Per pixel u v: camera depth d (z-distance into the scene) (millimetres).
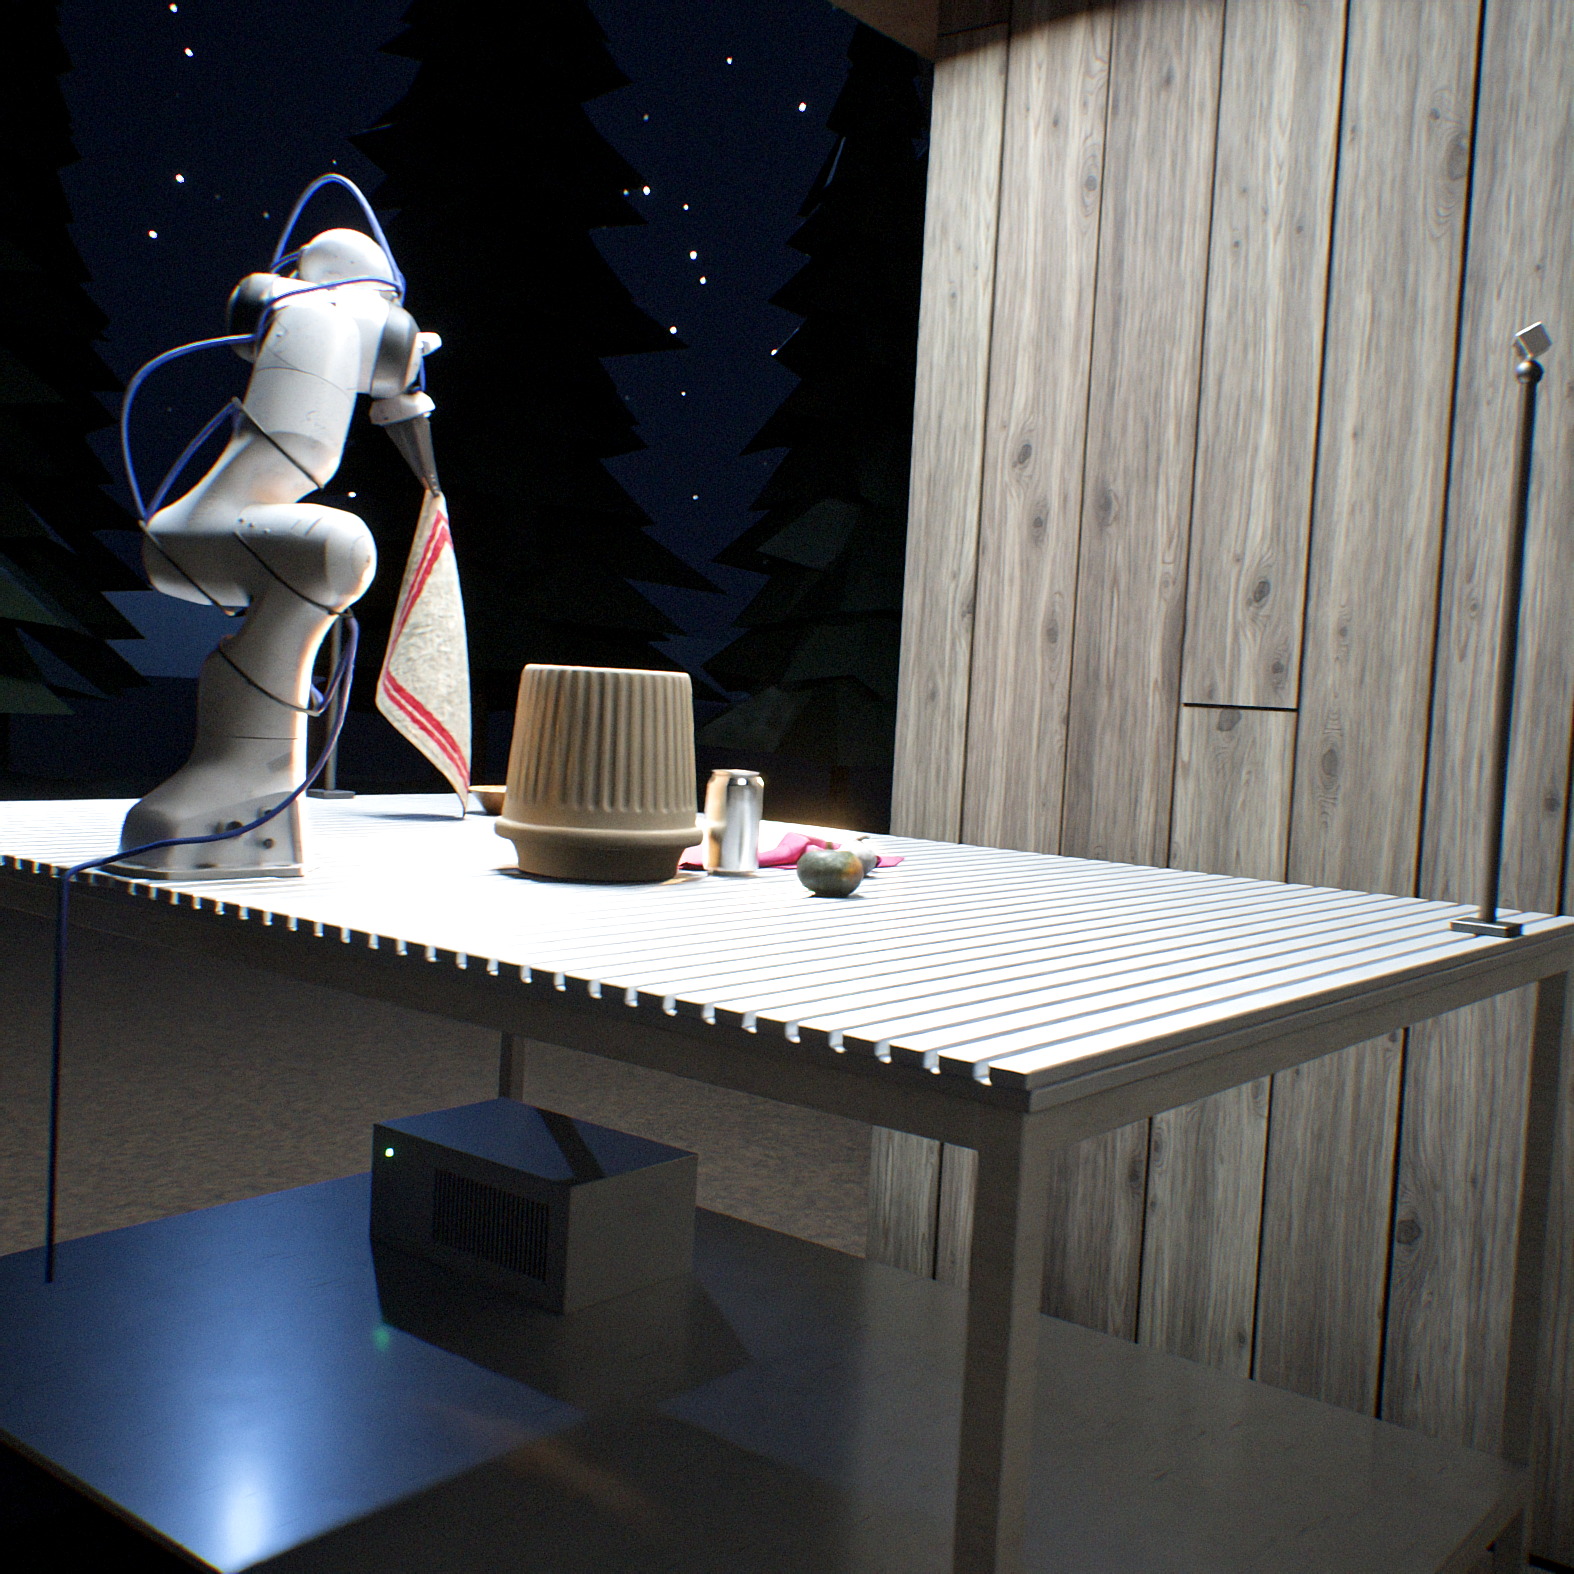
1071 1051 1089
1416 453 2375
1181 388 2597
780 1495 1863
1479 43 2322
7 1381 2043
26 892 1804
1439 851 2360
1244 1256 2543
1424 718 2371
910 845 2527
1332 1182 2457
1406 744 2387
